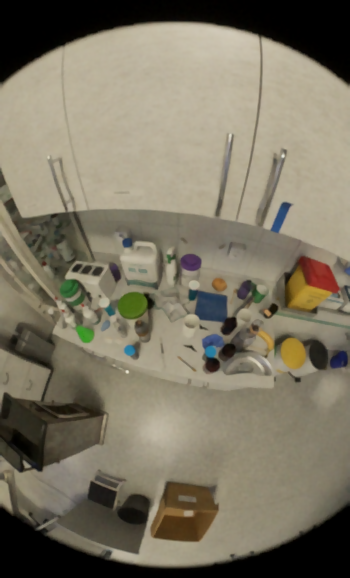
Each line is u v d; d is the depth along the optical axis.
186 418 1.214
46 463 0.360
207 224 0.693
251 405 1.246
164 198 0.332
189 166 0.259
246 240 0.707
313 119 0.091
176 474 0.872
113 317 0.649
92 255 1.071
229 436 1.085
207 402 1.297
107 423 1.151
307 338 1.327
